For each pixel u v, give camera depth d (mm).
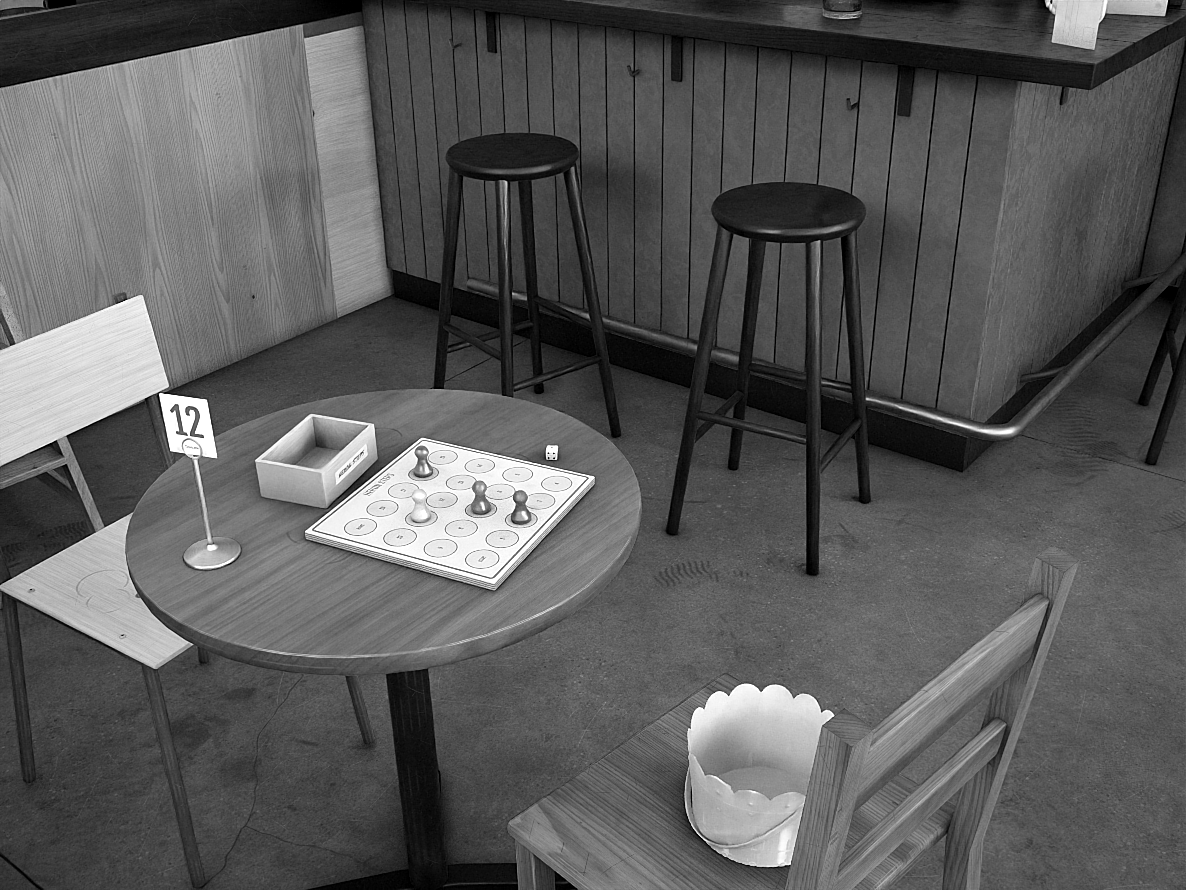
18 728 2204
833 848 1160
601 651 2583
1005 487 3118
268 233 3796
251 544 1588
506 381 3096
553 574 1519
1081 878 2049
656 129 3343
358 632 1426
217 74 3502
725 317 3444
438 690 2485
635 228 3515
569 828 1548
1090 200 3379
